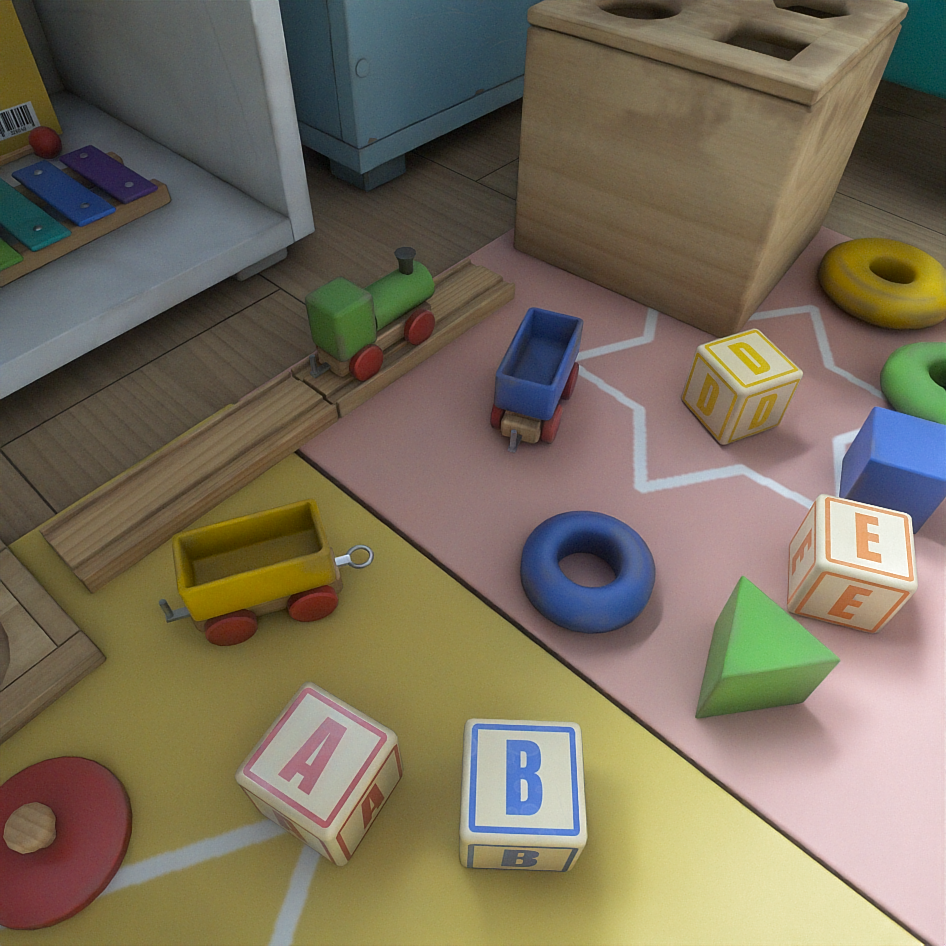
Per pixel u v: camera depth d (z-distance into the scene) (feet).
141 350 1.431
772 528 1.149
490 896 0.812
